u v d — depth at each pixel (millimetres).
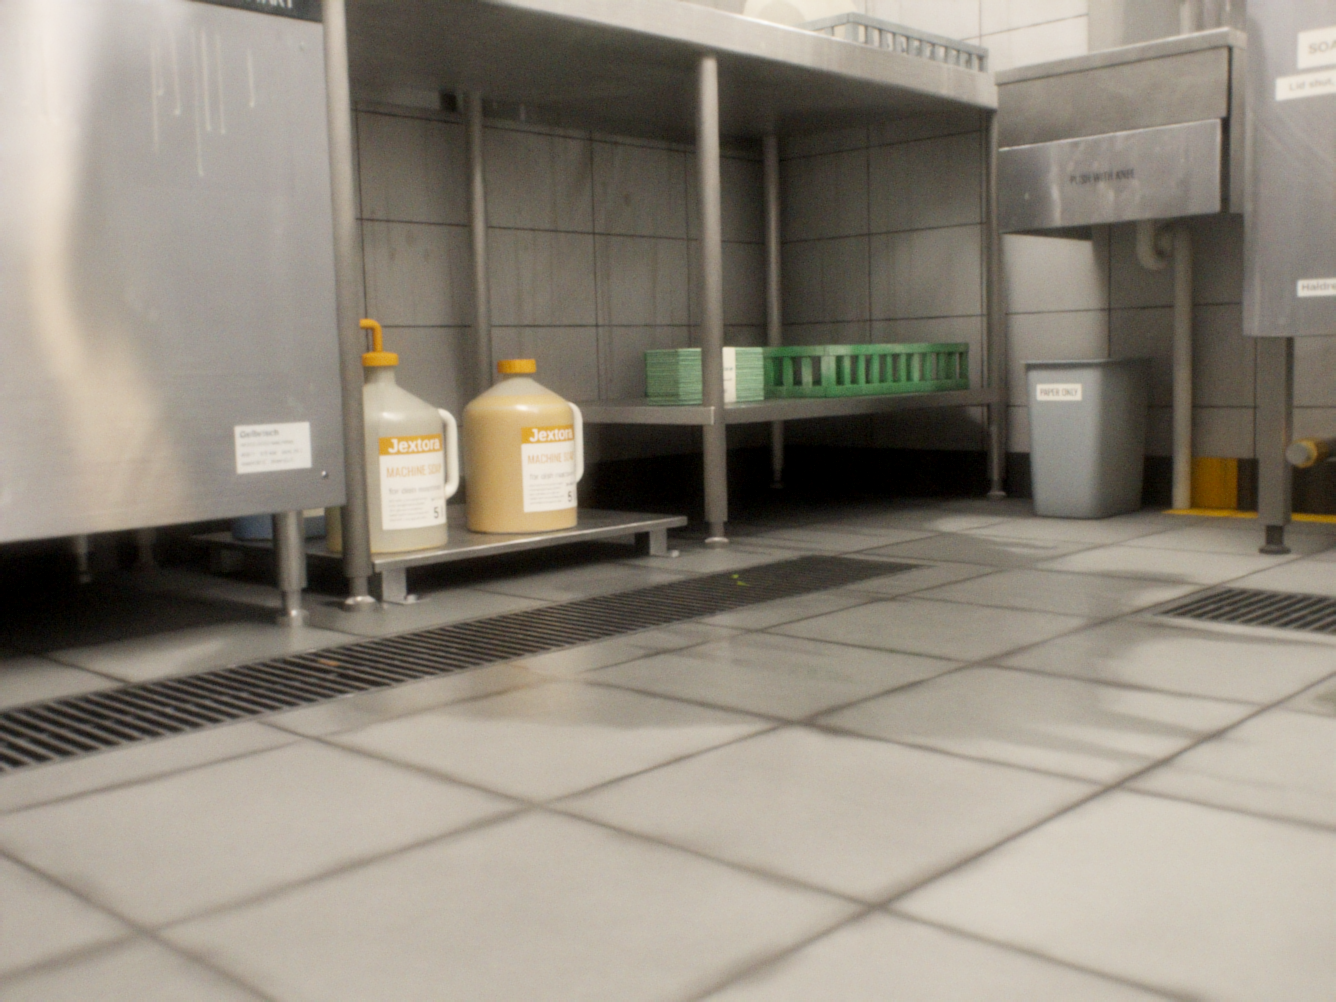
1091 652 1504
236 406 1669
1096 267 2928
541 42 2335
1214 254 2757
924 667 1455
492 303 2894
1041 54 2970
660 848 939
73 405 1529
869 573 2106
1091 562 2133
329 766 1154
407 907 849
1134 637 1576
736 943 783
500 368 2223
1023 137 2601
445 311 2809
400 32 2238
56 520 1522
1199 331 2791
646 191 3198
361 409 1863
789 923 809
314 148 1728
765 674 1443
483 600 1942
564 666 1507
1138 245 2619
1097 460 2639
